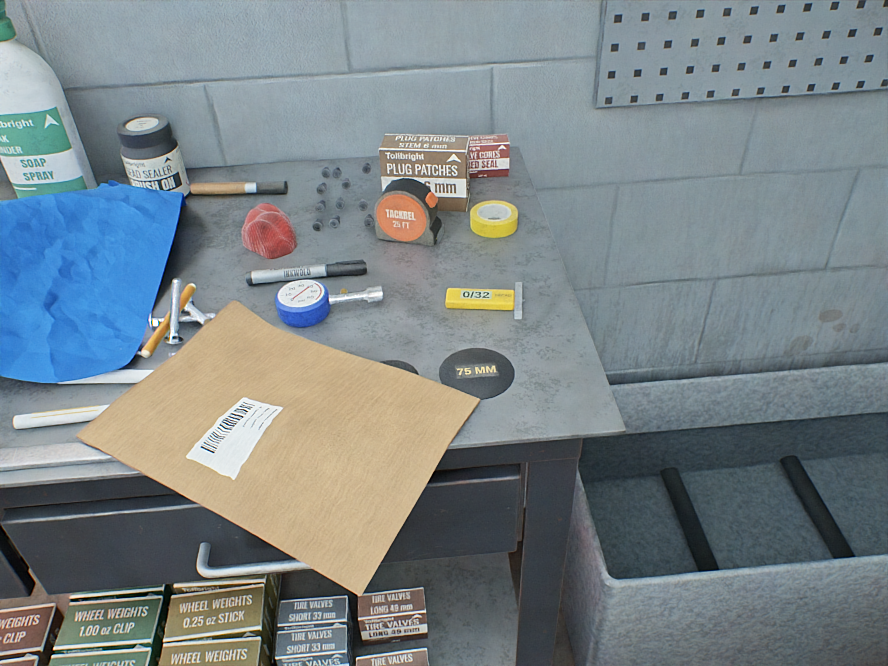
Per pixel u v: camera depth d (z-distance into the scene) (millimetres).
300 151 1099
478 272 850
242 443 635
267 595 1231
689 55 1038
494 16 1001
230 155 1094
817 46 1046
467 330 769
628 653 1209
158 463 630
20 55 867
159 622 1179
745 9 1005
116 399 680
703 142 1148
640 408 1439
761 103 1115
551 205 1195
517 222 921
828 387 1448
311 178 1042
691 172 1179
